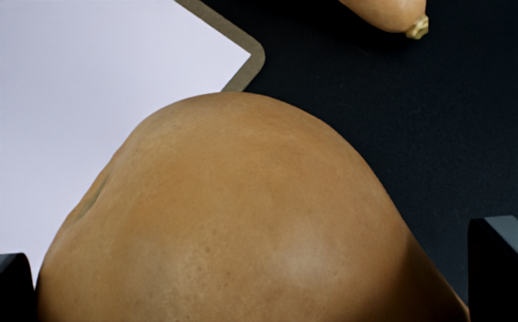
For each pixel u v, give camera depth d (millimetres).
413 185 334
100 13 338
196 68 335
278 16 358
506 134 353
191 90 330
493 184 341
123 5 342
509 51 373
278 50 350
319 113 341
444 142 346
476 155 346
